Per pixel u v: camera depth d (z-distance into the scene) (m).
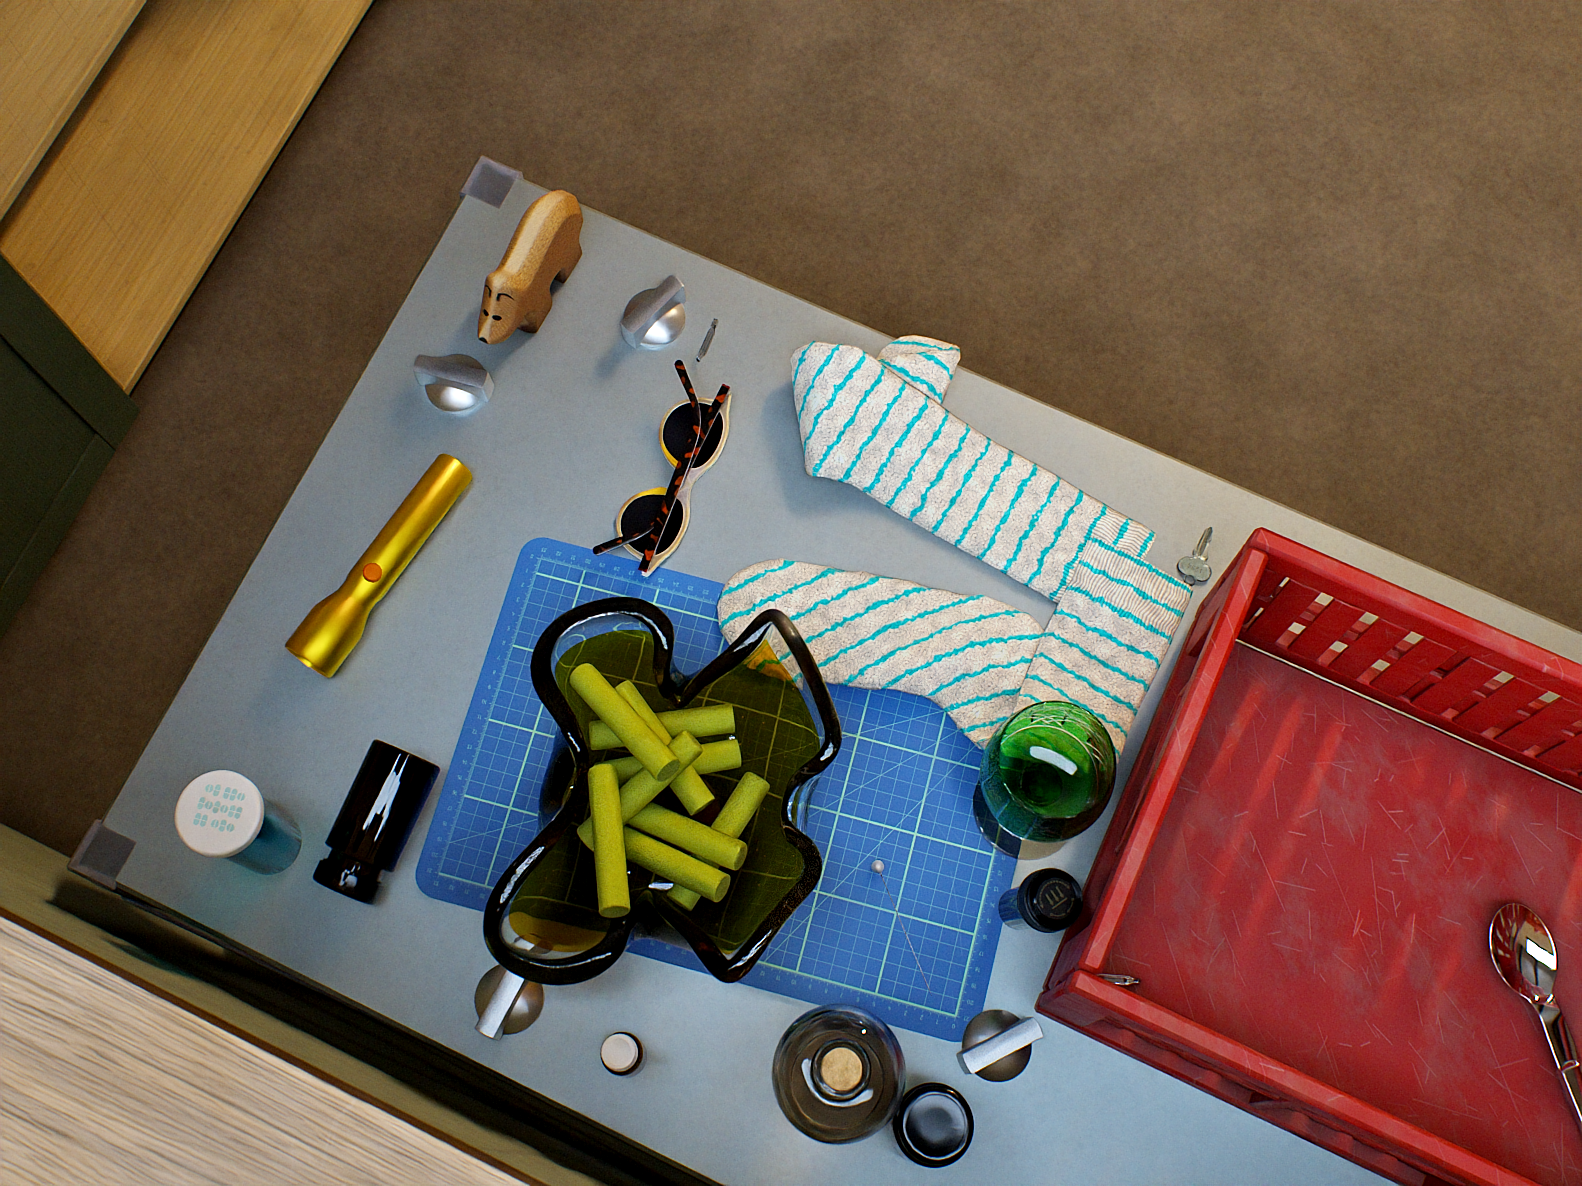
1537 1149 1.083
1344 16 2.354
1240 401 2.191
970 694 1.166
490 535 1.214
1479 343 2.214
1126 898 0.973
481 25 2.350
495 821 1.153
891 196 2.275
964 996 1.120
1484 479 2.161
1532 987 1.108
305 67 2.196
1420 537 2.139
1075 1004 1.007
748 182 2.281
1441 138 2.300
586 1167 1.170
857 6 2.359
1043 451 1.232
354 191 2.278
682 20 2.352
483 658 1.188
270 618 1.196
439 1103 1.095
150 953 1.153
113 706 2.078
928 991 1.121
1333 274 2.242
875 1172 1.092
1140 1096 1.105
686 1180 1.636
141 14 2.219
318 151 2.295
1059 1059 1.112
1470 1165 0.932
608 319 1.261
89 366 1.936
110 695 2.082
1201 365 2.206
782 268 2.245
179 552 2.134
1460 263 2.247
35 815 2.041
